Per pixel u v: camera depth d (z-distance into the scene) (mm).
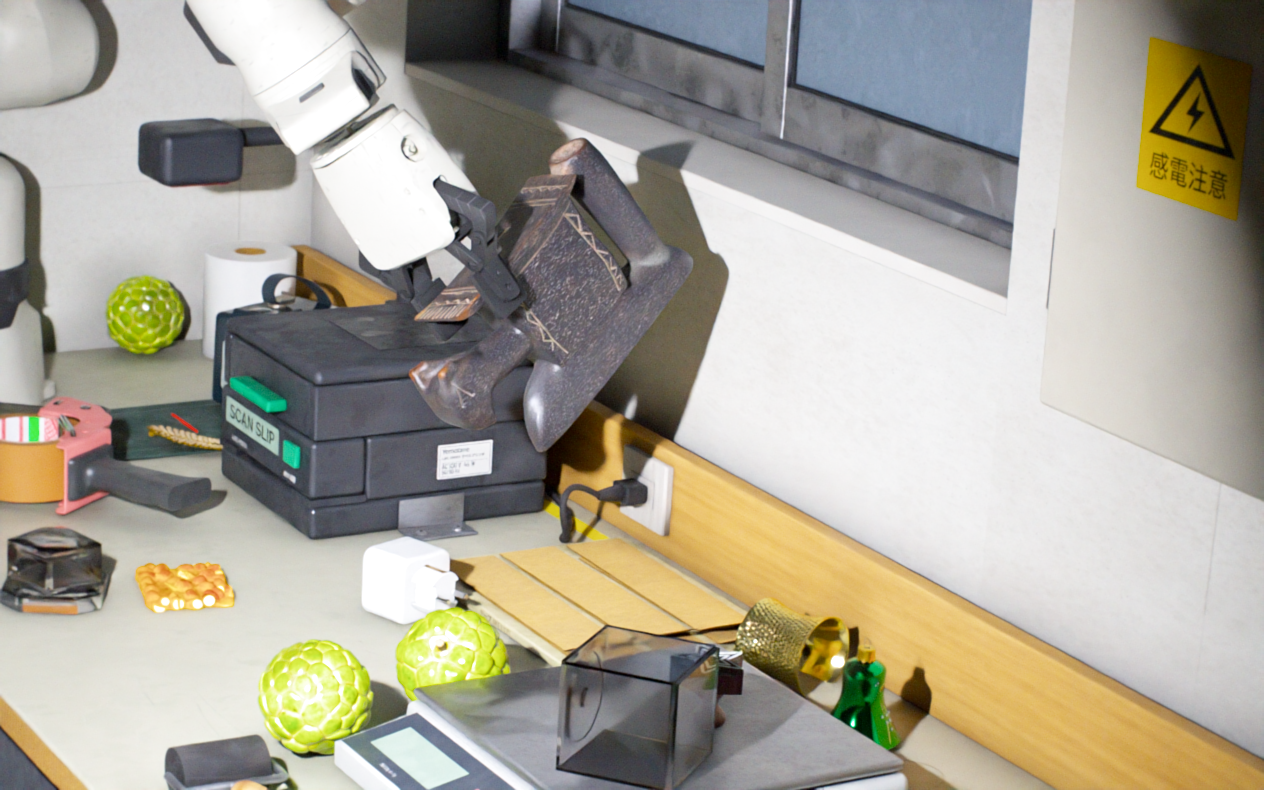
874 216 2368
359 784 2021
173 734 2099
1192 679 1995
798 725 2059
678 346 2529
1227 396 1726
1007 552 2162
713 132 2636
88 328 3049
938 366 2214
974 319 2171
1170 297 1761
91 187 3009
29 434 2614
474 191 2213
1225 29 1696
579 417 2624
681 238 2509
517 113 2733
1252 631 1938
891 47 2424
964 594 2212
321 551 2488
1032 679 2099
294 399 2510
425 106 2890
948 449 2213
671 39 2755
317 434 2483
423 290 2271
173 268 3078
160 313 2994
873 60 2448
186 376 2959
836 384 2332
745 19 2651
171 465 2685
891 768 2004
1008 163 2294
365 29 2989
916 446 2248
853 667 2130
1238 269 1707
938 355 2213
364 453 2511
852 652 2292
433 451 2542
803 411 2375
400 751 2023
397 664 2147
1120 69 1780
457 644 2125
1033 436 2123
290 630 2309
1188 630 1995
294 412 2513
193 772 1973
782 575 2367
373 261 2257
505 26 2945
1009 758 2130
